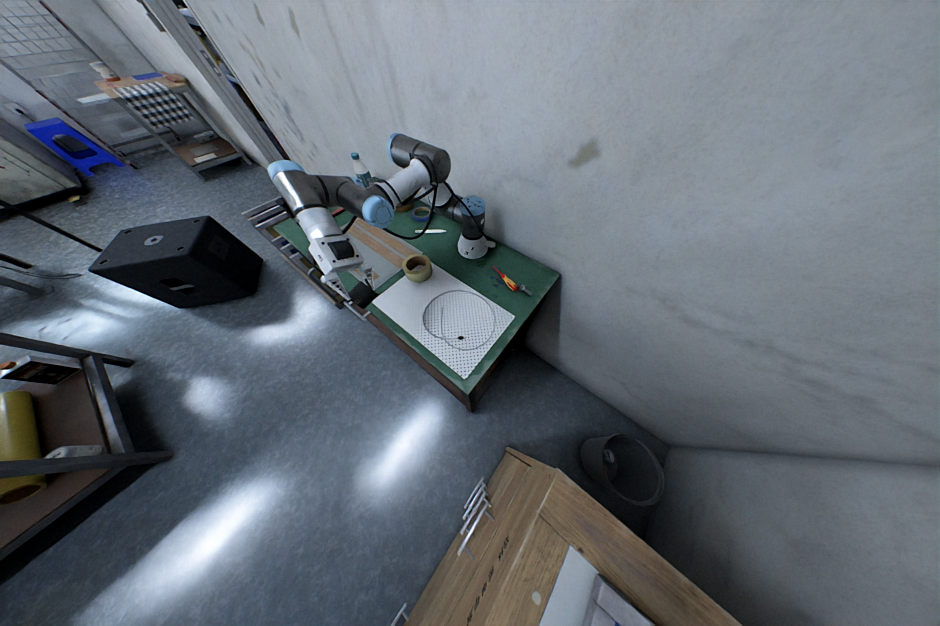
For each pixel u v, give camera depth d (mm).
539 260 850
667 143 421
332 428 1233
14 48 2080
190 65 1858
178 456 1158
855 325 430
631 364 931
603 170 516
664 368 827
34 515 887
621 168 492
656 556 373
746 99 337
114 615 876
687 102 373
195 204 2351
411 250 874
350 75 808
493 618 337
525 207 724
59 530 1005
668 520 961
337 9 660
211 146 2726
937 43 241
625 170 490
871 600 478
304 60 910
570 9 384
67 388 1149
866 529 534
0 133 1993
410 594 911
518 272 820
